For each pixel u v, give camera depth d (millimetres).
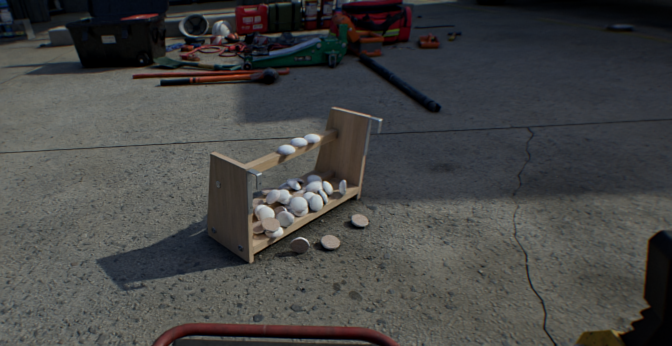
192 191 1234
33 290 887
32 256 1000
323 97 1991
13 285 907
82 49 3064
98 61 3100
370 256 903
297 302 798
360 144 1035
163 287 866
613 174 1135
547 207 1017
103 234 1063
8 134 1861
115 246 1011
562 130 1429
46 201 1250
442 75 2197
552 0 4712
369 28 2972
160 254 969
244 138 1585
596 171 1157
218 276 884
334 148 1111
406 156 1338
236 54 3103
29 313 825
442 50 2766
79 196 1262
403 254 900
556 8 4110
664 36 2623
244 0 7379
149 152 1533
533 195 1071
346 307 776
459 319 728
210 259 938
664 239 348
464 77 2130
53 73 3081
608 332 434
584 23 3240
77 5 9595
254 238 925
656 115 1481
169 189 1257
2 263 984
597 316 711
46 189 1324
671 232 350
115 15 3255
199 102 2071
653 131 1362
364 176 1237
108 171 1410
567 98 1718
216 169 863
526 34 3035
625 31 2843
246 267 903
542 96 1767
